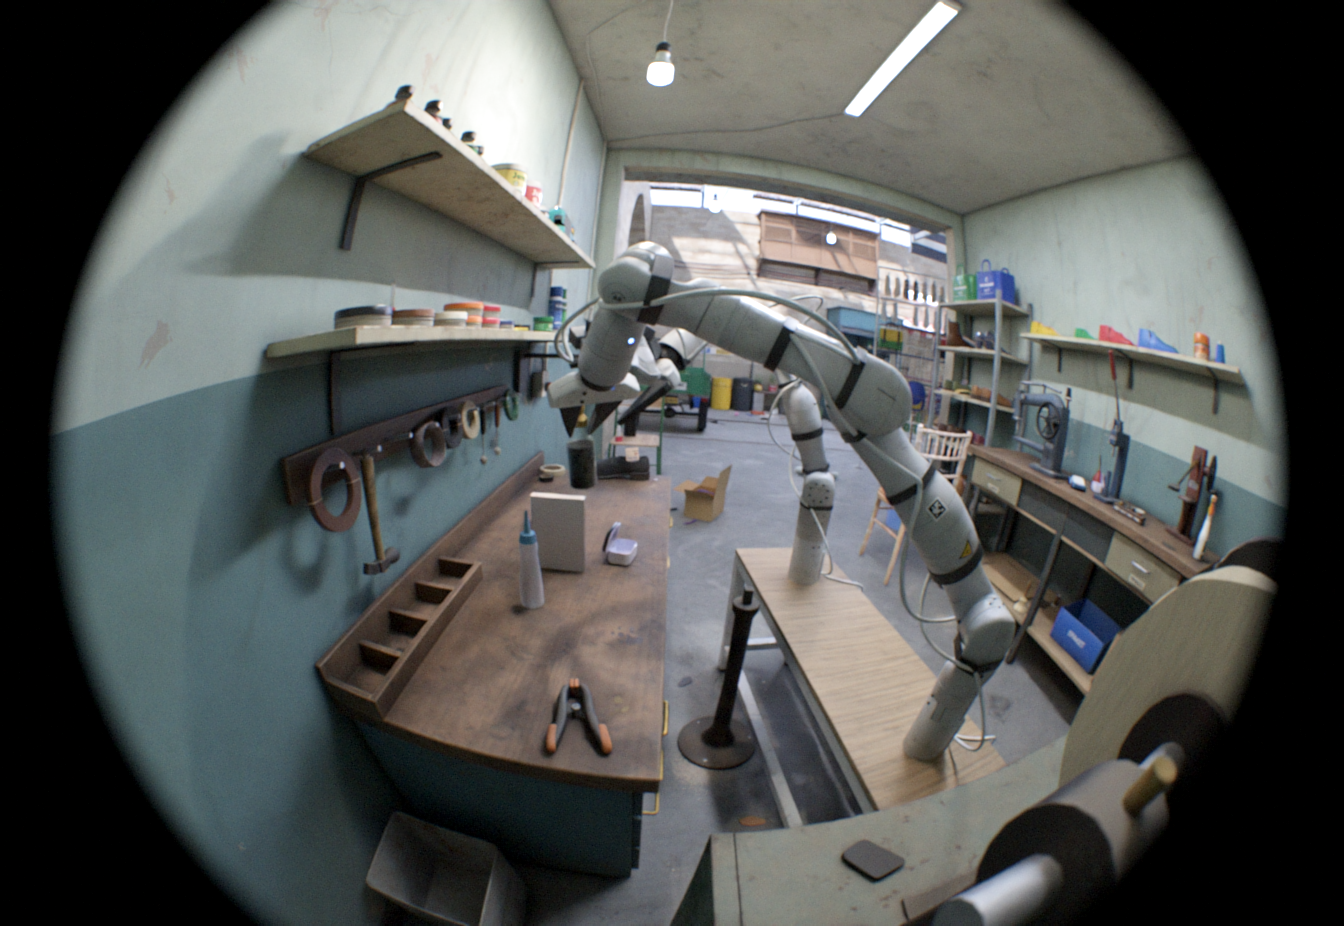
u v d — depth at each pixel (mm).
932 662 1565
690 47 1148
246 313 316
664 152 2414
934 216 2445
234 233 237
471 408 1025
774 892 197
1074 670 983
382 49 296
